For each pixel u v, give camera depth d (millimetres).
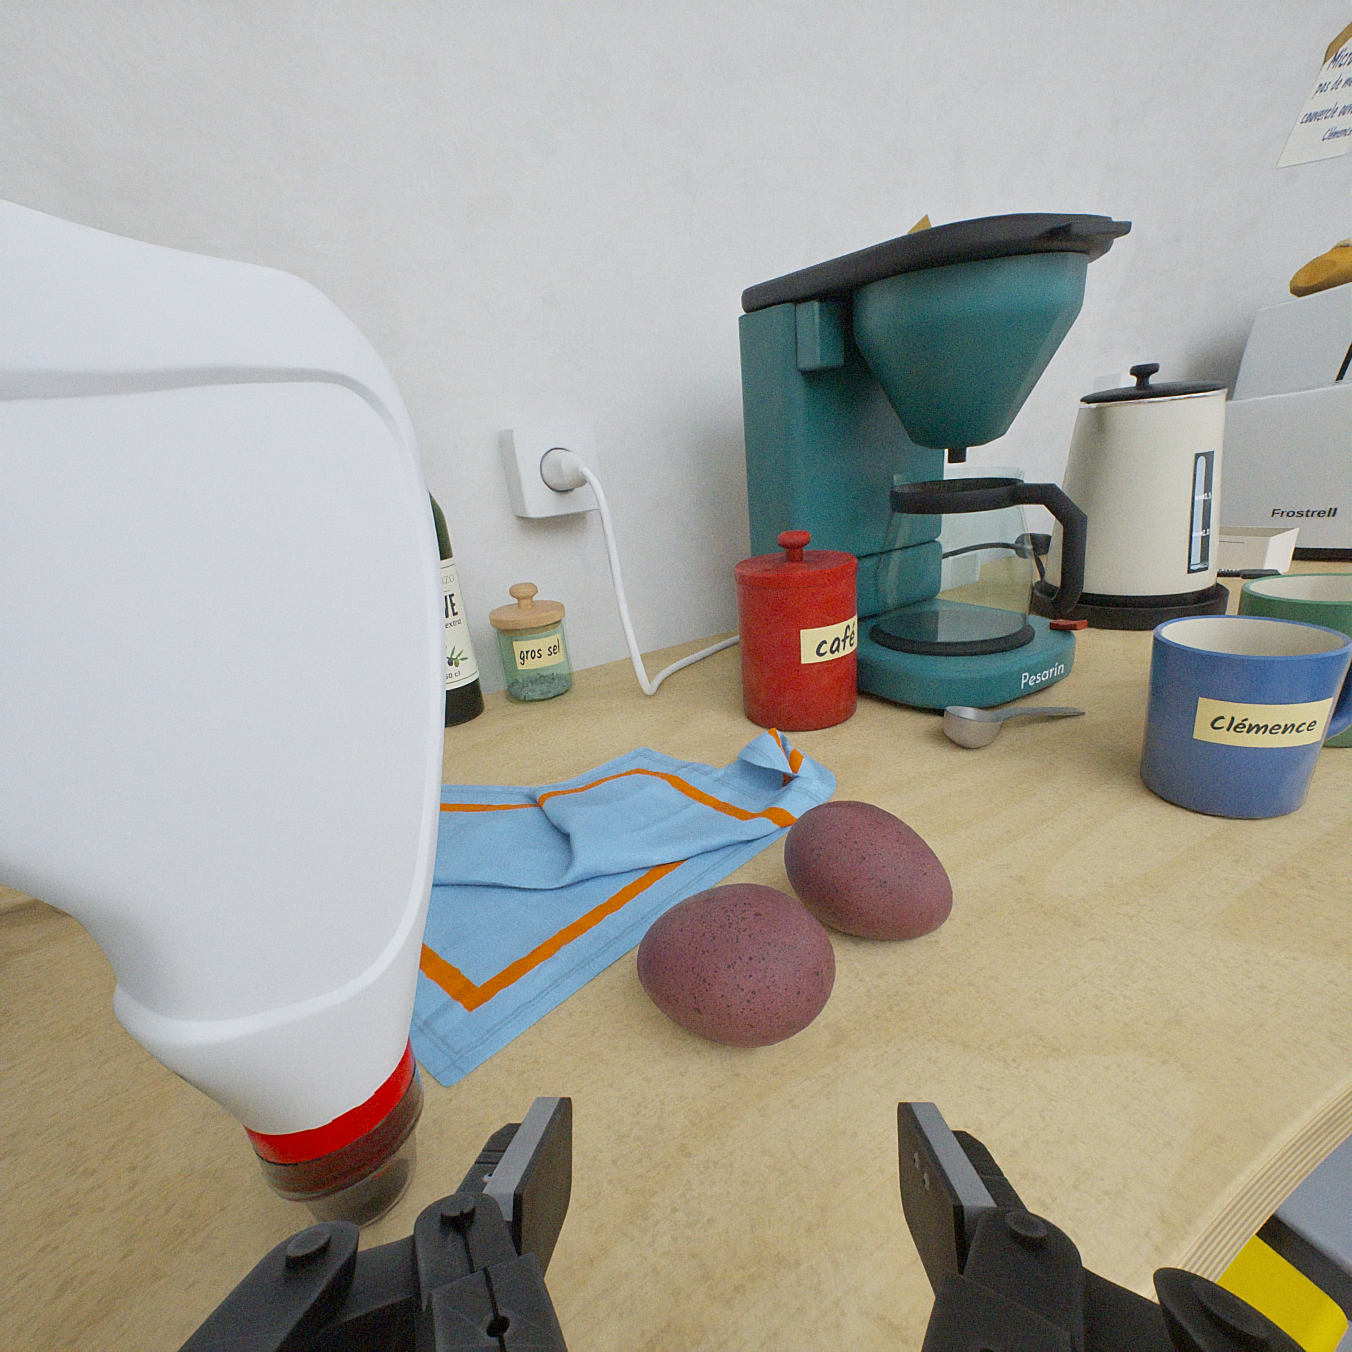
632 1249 219
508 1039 298
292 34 550
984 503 543
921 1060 272
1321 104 1201
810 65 755
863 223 836
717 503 826
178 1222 247
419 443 649
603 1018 305
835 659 540
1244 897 341
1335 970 301
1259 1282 561
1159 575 700
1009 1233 105
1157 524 690
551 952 345
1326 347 1078
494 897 390
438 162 605
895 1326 198
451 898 393
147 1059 310
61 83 509
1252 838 383
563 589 754
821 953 267
